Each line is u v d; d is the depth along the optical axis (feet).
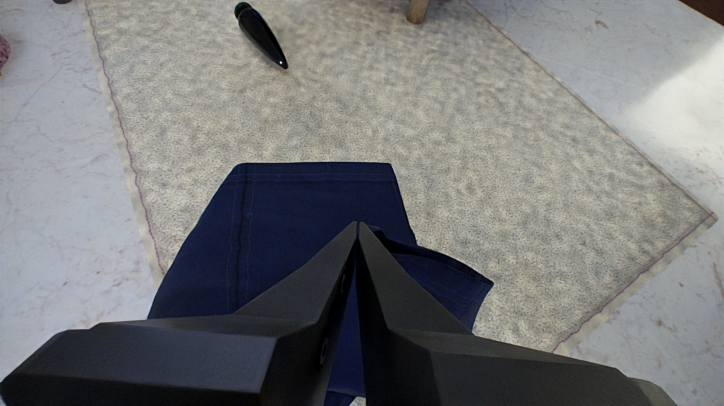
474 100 0.859
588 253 0.663
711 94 0.997
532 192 0.726
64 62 0.798
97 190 0.638
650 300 0.637
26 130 0.690
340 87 0.833
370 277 0.232
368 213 0.650
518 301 0.598
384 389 0.179
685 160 0.842
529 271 0.630
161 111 0.736
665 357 0.585
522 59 0.970
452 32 1.004
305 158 0.711
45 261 0.562
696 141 0.883
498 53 0.973
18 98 0.730
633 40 1.107
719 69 1.070
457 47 0.968
